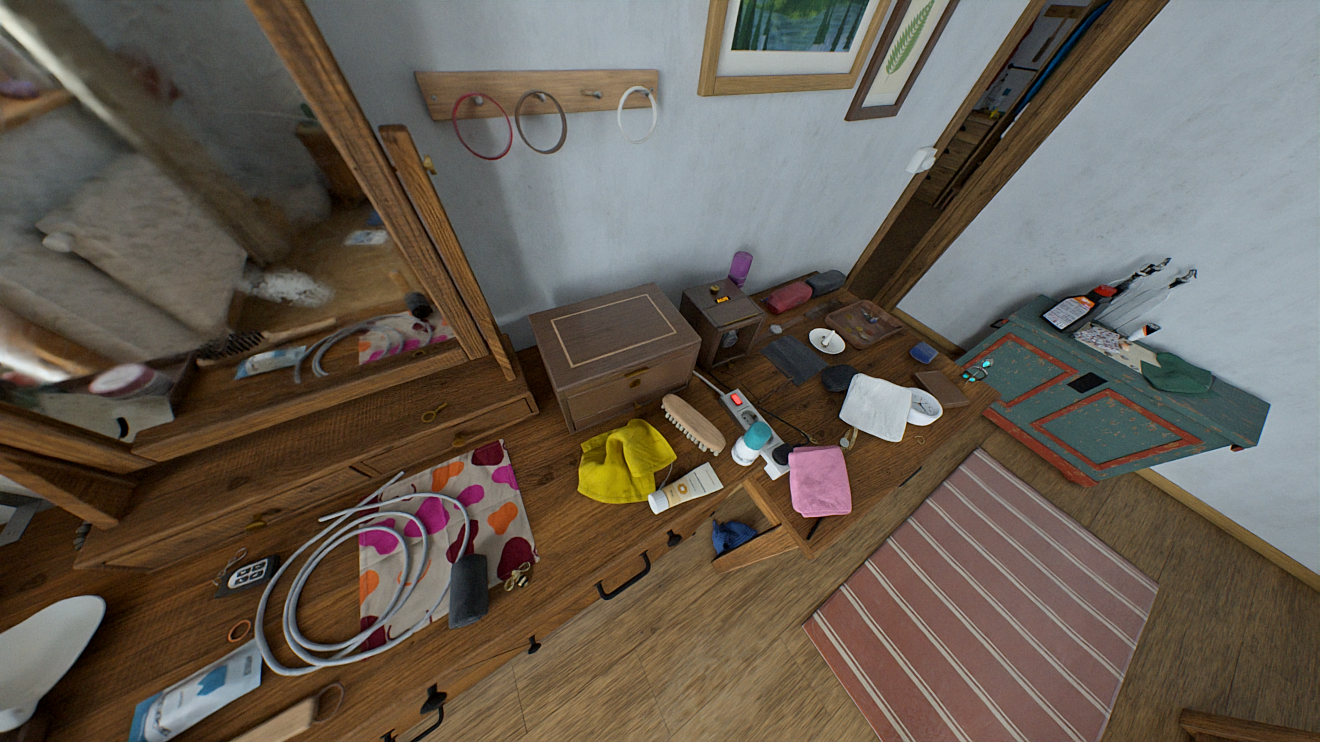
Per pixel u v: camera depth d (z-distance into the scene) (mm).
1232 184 1124
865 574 1192
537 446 557
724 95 534
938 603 1150
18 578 402
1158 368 1259
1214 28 1060
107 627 378
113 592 399
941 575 1208
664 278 806
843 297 1069
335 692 355
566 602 596
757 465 559
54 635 367
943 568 1224
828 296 1068
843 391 806
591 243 625
